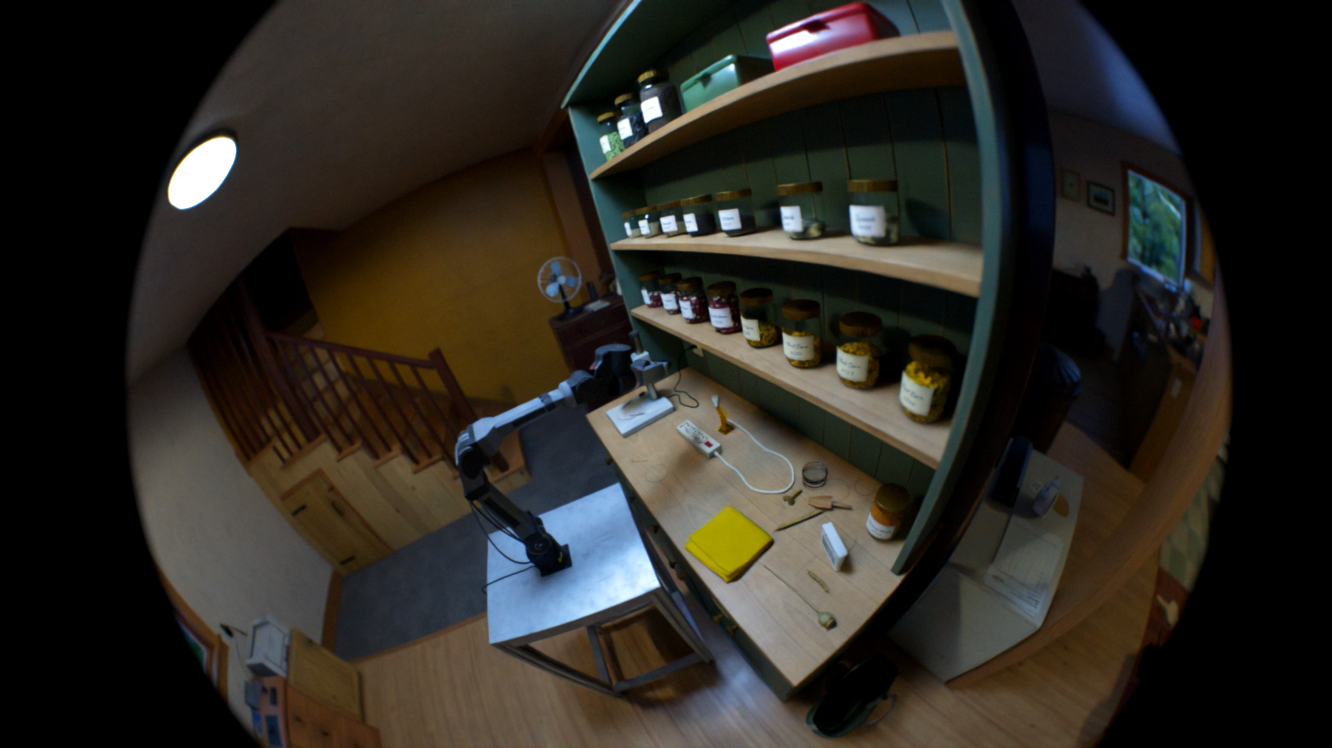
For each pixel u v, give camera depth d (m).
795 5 0.314
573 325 2.054
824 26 0.229
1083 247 1.461
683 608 1.268
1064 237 1.640
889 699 0.753
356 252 1.825
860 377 0.529
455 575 1.714
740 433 1.041
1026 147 0.210
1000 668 0.439
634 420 1.169
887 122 0.356
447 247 2.274
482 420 0.613
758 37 0.419
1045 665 0.443
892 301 0.526
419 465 1.902
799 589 0.585
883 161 0.404
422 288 2.274
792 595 0.578
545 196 2.545
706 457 0.988
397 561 1.833
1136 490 0.614
